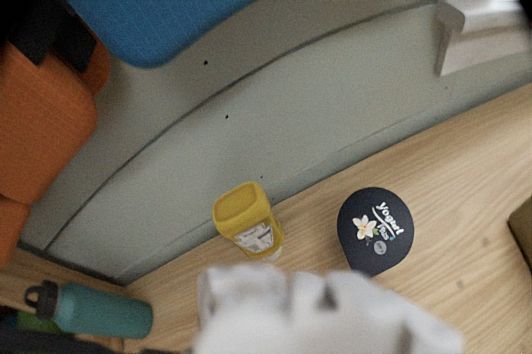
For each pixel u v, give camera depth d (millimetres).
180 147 251
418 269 261
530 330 164
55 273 289
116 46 82
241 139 273
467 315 215
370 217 252
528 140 238
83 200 248
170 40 95
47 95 77
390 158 334
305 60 210
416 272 261
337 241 317
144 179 268
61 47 78
